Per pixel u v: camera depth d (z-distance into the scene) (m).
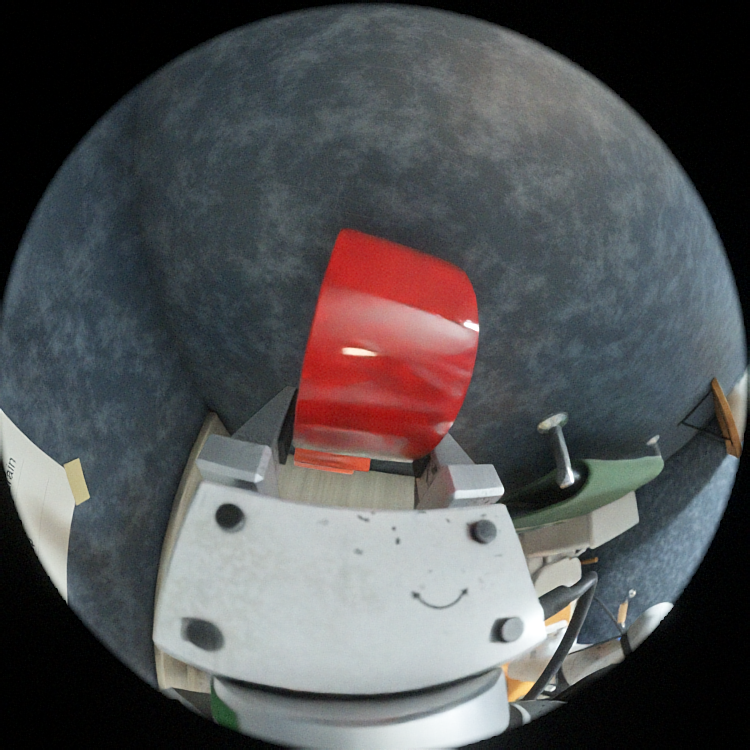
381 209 0.104
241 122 0.059
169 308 0.161
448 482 0.059
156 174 0.069
